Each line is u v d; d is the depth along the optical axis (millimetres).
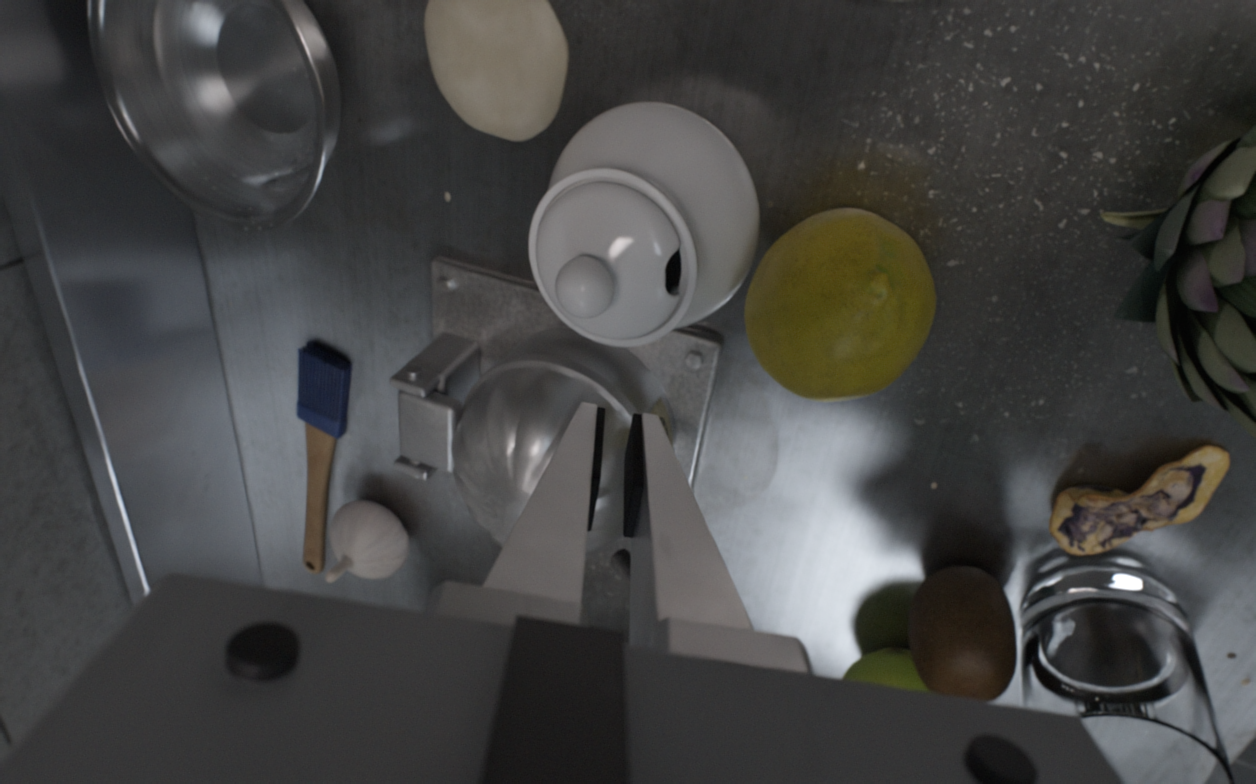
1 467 472
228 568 649
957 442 403
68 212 439
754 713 76
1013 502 407
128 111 428
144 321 506
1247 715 417
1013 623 402
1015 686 461
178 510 579
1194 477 363
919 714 80
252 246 514
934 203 353
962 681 385
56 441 501
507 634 80
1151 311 285
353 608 80
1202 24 292
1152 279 282
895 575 455
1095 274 343
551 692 70
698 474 471
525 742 63
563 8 371
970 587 404
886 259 304
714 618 109
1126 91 309
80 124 431
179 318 531
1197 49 295
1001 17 312
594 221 314
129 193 471
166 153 440
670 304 327
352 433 564
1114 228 333
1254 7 284
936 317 377
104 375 489
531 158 413
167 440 551
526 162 416
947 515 424
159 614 74
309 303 520
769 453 446
